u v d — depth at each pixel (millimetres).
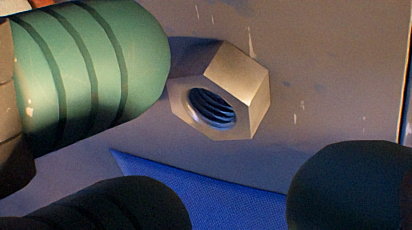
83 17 131
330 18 219
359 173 139
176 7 246
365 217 133
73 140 132
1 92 114
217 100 266
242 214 330
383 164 138
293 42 234
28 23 125
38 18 127
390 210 129
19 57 119
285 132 272
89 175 371
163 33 144
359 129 252
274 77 251
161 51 141
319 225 142
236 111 245
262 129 277
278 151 283
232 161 303
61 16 129
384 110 239
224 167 309
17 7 258
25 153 120
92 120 132
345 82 237
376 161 140
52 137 125
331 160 146
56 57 123
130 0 143
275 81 252
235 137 257
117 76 132
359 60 227
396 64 221
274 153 285
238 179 311
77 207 141
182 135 304
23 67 119
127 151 335
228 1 231
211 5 238
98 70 128
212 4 237
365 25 215
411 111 234
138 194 147
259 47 243
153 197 149
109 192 146
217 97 266
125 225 141
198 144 304
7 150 116
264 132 278
